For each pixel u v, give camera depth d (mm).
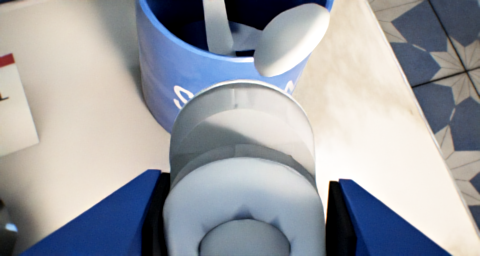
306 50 252
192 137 159
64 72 399
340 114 406
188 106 163
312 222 143
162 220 147
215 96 160
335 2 435
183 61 312
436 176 396
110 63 404
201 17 412
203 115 159
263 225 140
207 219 141
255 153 145
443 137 1252
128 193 149
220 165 140
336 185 163
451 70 1307
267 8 393
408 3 1356
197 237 143
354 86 414
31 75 396
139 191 150
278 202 140
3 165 375
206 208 140
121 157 383
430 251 125
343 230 139
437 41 1329
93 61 404
